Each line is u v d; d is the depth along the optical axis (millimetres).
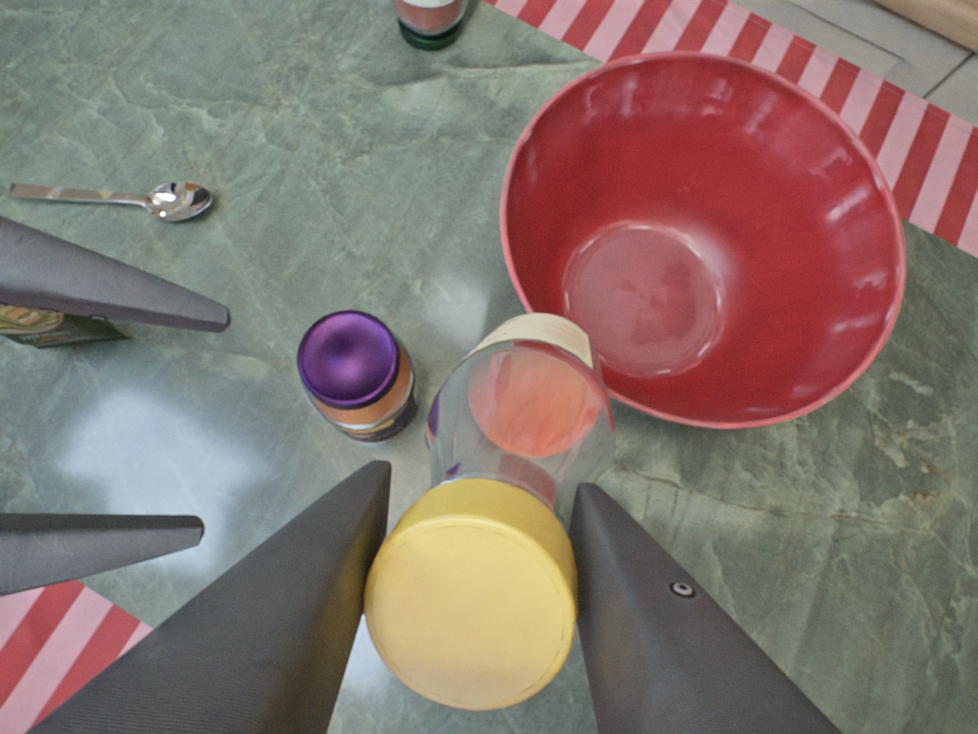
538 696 473
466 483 104
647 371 538
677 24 645
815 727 59
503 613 93
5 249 114
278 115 585
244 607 67
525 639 93
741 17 653
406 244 560
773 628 497
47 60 583
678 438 532
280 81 594
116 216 548
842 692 488
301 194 566
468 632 95
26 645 459
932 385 560
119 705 52
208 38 601
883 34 744
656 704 64
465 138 592
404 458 512
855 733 481
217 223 553
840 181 462
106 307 124
